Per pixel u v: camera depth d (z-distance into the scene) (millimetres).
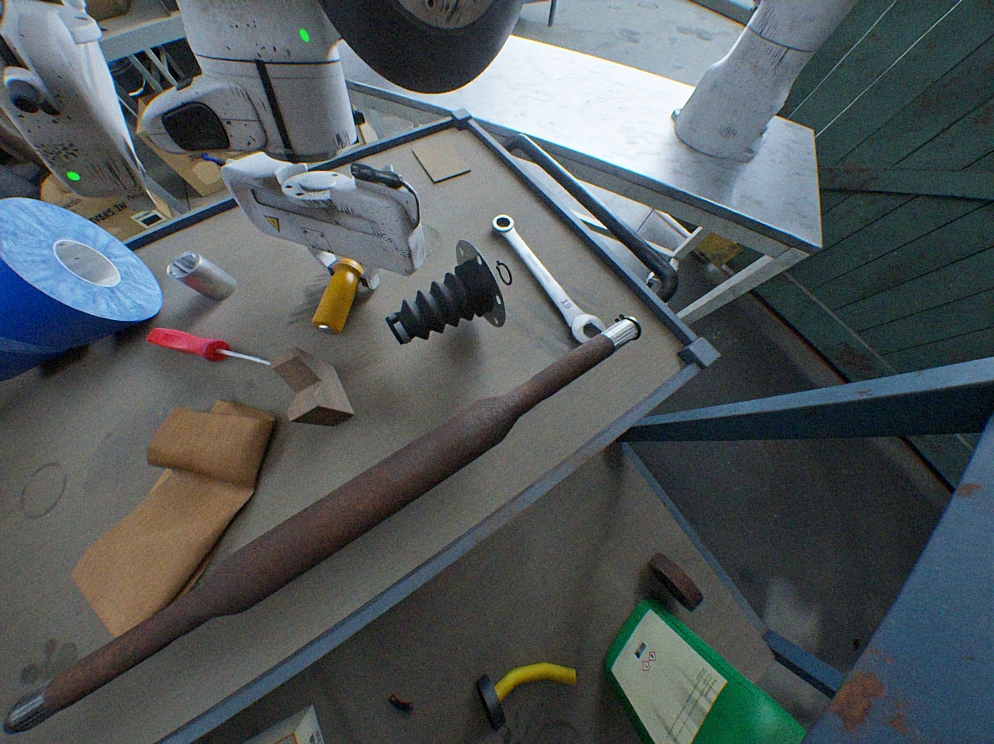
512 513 215
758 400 298
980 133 466
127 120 1471
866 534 728
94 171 123
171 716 166
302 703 426
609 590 502
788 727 250
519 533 537
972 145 482
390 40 94
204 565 200
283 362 206
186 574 185
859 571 692
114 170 128
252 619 192
